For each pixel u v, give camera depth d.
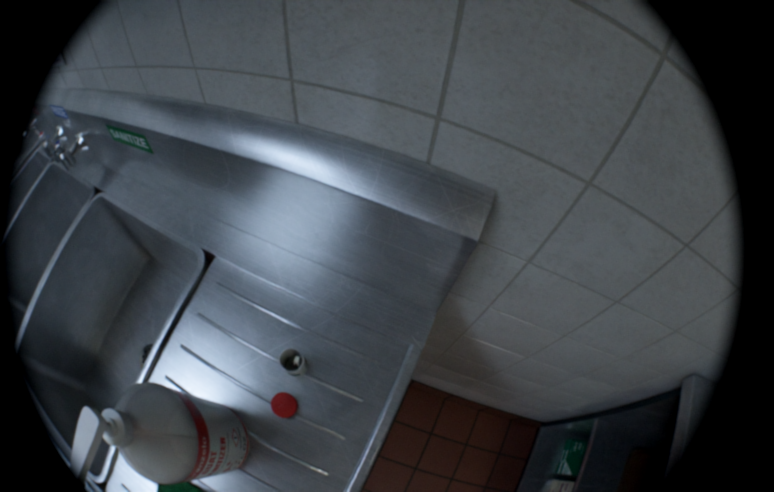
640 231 0.267
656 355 0.421
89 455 0.142
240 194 0.452
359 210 0.370
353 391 0.453
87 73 0.407
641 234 0.269
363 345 0.487
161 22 0.275
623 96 0.179
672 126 0.167
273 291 0.520
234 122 0.368
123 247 0.740
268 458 0.396
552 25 0.168
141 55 0.334
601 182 0.254
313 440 0.415
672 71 0.134
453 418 1.240
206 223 0.562
